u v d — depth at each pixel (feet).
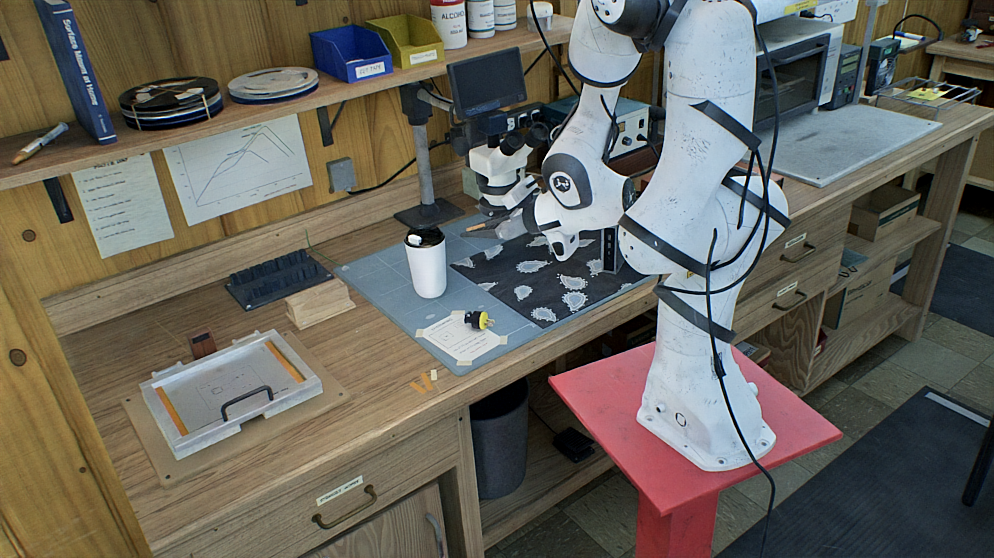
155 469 3.948
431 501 4.957
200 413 4.187
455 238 6.001
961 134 7.343
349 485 4.211
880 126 7.416
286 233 5.864
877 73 8.042
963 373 8.736
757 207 3.356
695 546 4.487
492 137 5.122
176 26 4.881
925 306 9.003
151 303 5.429
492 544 6.641
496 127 5.052
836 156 6.862
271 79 5.012
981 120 7.511
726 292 3.523
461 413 4.677
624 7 3.010
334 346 4.859
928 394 8.441
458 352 4.708
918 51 11.059
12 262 4.838
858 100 7.931
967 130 7.392
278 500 3.897
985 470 6.823
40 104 4.587
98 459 5.748
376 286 5.444
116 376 4.721
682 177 3.213
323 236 6.077
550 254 5.684
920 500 7.194
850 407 8.359
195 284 5.575
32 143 4.214
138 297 5.354
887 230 8.231
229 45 5.118
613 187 4.203
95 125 4.243
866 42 7.641
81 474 5.699
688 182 3.203
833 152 6.943
